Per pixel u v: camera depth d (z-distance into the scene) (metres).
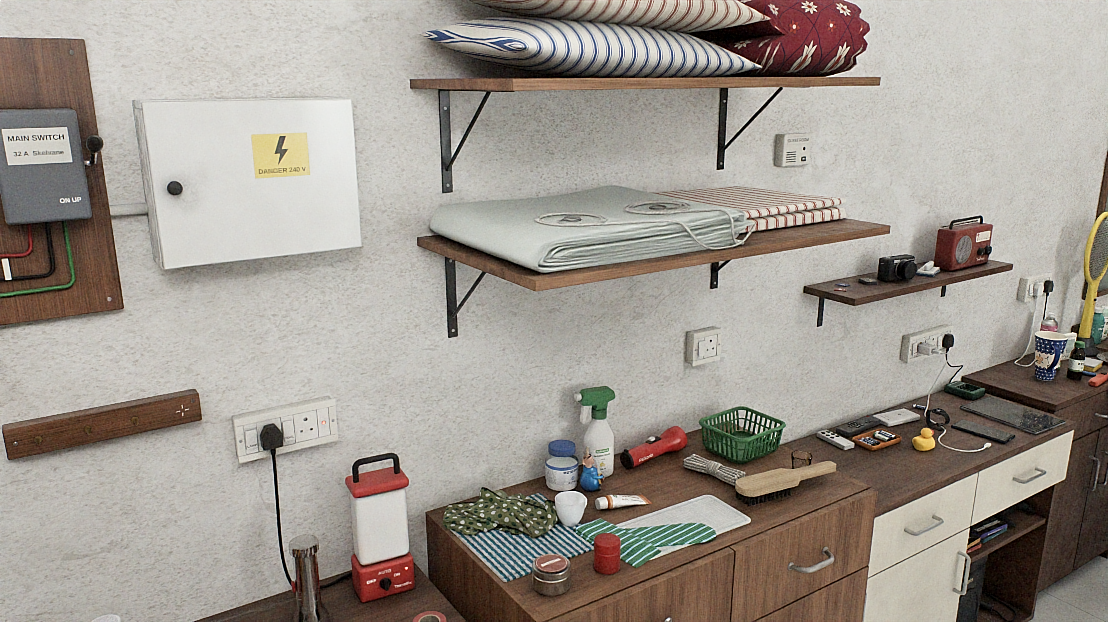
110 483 1.428
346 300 1.586
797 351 2.362
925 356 2.672
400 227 1.613
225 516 1.553
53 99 1.239
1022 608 2.760
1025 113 2.726
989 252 2.548
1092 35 2.844
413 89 1.564
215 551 1.557
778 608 1.774
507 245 1.376
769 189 2.150
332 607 1.602
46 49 1.220
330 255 1.549
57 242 1.284
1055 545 2.872
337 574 1.709
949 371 2.831
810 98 2.156
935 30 2.374
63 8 1.238
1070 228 3.066
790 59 1.610
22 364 1.315
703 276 2.091
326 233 1.438
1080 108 2.911
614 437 2.049
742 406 2.165
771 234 1.647
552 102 1.736
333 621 1.561
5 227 1.242
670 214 1.541
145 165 1.294
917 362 2.711
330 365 1.599
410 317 1.669
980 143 2.624
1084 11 2.782
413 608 1.598
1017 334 3.029
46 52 1.221
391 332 1.653
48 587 1.411
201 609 1.568
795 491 1.876
